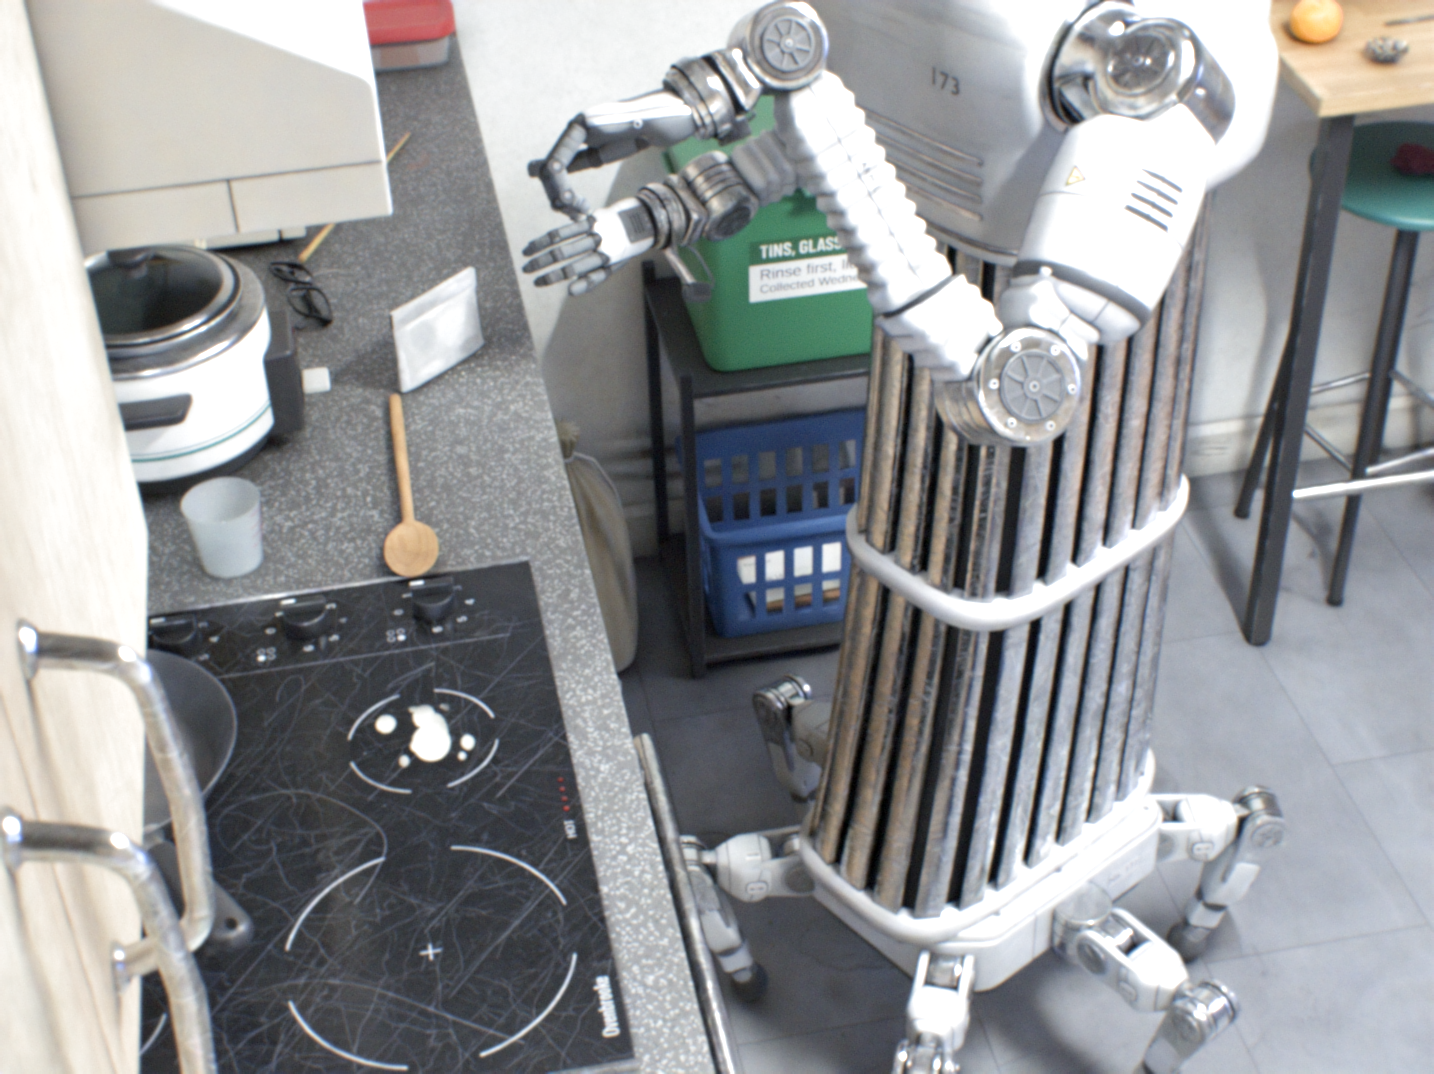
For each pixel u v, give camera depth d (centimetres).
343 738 176.5
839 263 285.8
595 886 162.6
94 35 98.8
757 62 163.7
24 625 73.9
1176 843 258.7
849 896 244.1
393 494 204.1
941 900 239.3
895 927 240.6
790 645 319.9
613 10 290.9
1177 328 214.7
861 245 168.0
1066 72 178.5
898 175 196.0
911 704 229.4
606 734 176.7
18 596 74.9
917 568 222.9
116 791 90.8
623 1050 150.2
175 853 159.7
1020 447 211.9
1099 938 243.6
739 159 221.0
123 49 99.5
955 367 170.4
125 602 102.0
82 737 84.1
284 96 102.3
